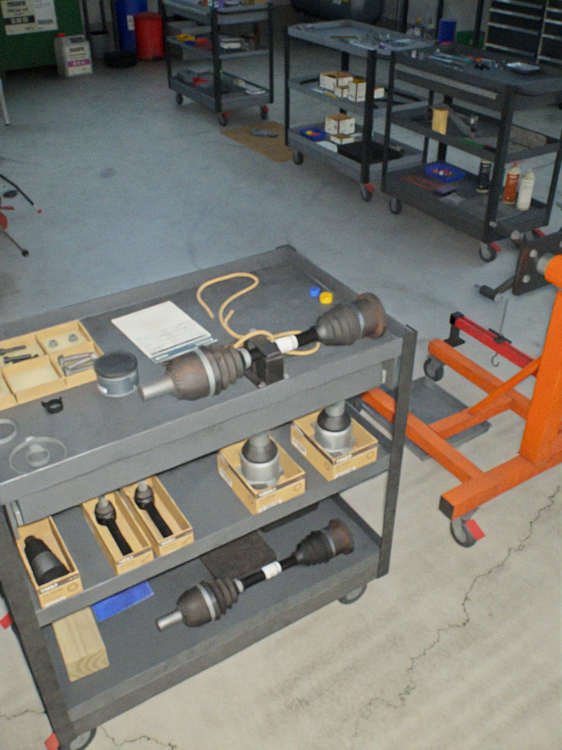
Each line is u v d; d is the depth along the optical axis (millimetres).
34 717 1762
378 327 1529
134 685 1608
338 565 1900
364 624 1986
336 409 1656
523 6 6064
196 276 1767
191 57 7732
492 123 3958
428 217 4269
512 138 3746
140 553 1439
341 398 1540
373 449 1691
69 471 1219
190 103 6319
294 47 8288
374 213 4316
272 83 5743
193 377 1327
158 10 7812
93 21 7933
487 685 1834
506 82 3431
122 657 1677
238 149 5286
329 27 4692
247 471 1604
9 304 3430
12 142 5451
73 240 4012
